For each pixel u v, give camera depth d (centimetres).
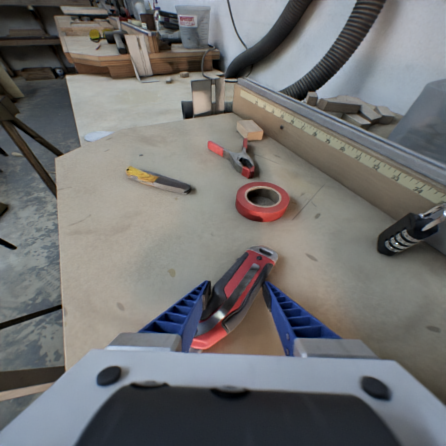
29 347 83.9
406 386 5.2
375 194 24.8
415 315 16.7
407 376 5.5
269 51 71.8
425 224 17.0
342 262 19.9
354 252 20.7
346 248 21.0
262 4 71.2
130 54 83.7
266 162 31.6
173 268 18.9
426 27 41.1
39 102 265.4
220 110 46.4
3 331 87.6
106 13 165.2
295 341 7.9
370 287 18.2
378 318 16.5
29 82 320.7
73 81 84.9
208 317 14.2
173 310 11.7
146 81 87.0
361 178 25.5
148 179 26.4
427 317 16.6
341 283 18.4
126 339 7.9
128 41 80.4
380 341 15.3
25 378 26.3
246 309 14.9
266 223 23.1
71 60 86.3
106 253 19.8
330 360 6.2
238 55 84.0
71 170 28.8
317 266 19.5
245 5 77.7
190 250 20.3
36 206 138.4
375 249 21.1
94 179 27.6
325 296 17.6
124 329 15.4
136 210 23.9
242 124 36.6
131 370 5.8
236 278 16.3
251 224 22.9
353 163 25.6
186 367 5.9
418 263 20.1
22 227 125.9
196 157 32.0
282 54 72.4
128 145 33.9
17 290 99.6
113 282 17.9
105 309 16.3
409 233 17.3
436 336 15.7
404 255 20.7
